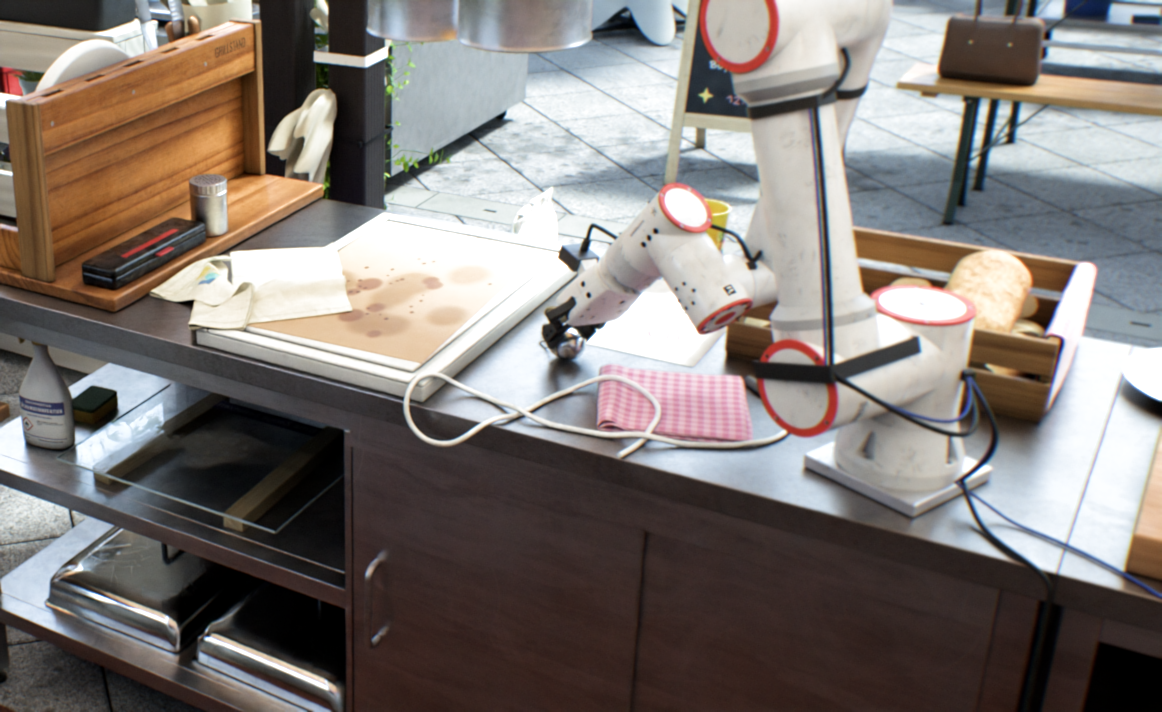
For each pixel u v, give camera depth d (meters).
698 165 5.749
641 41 7.607
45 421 2.767
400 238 2.620
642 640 2.045
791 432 1.735
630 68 7.127
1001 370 2.005
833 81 1.672
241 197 2.878
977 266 2.115
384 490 2.204
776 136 1.680
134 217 2.743
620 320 2.324
